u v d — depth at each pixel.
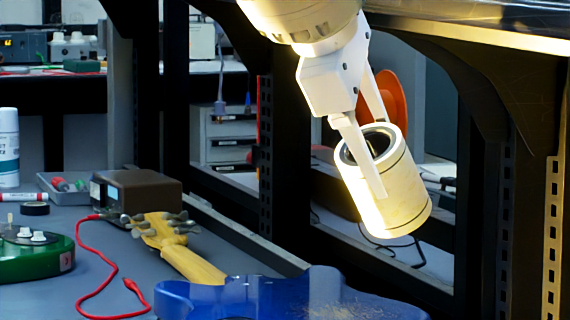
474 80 1.905
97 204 3.074
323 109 1.258
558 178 1.820
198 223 3.072
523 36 1.386
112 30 3.574
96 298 2.465
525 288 1.949
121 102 3.604
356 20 1.259
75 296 2.476
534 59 1.795
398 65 6.274
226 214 3.553
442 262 2.757
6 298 2.459
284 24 1.208
